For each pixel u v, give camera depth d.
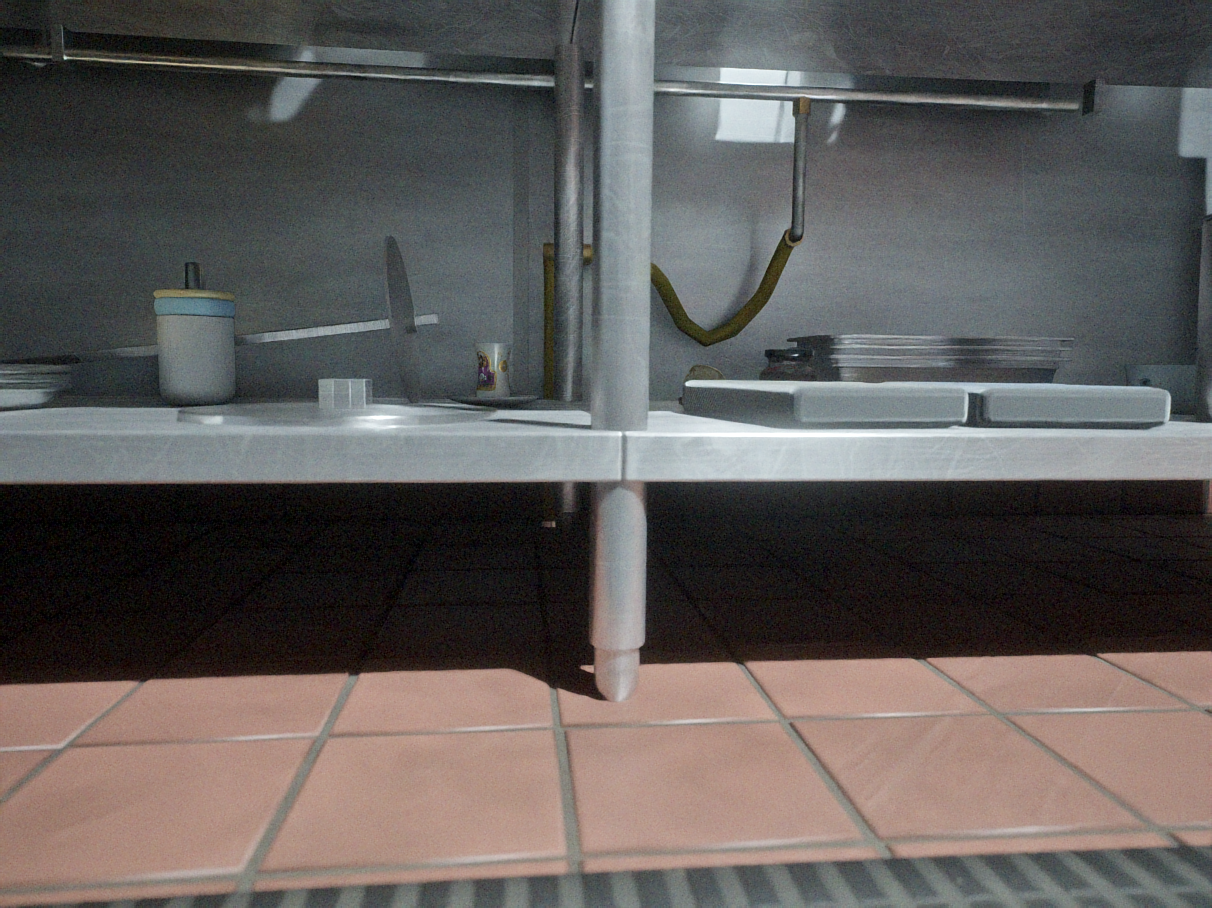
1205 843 0.459
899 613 0.884
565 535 1.239
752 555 1.154
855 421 0.657
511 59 1.342
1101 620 0.869
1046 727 0.608
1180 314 1.505
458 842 0.450
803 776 0.528
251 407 0.744
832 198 1.418
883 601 0.930
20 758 0.544
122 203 1.301
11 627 0.811
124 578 1.008
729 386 0.775
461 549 1.177
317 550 1.158
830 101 1.264
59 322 1.307
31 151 1.281
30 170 1.283
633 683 0.638
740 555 1.153
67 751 0.551
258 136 1.313
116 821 0.468
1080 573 1.077
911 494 1.481
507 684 0.674
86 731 0.588
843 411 0.653
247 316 1.335
